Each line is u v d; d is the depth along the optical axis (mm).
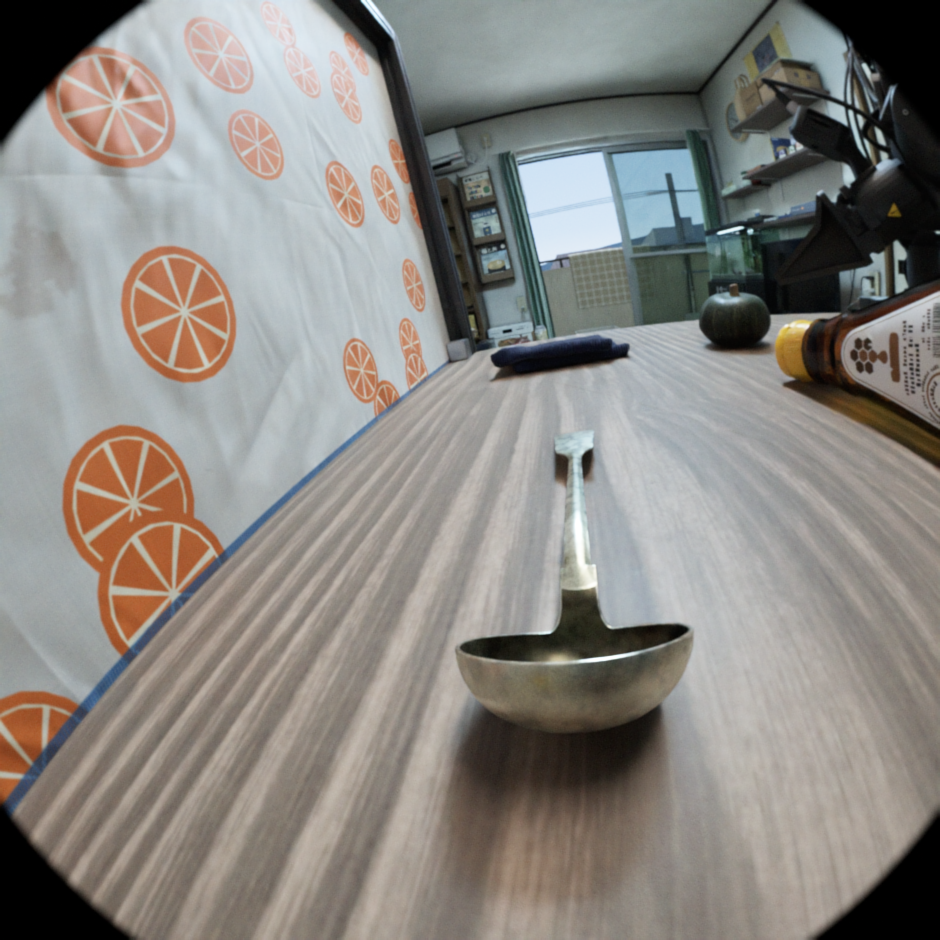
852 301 1275
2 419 65
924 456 95
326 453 248
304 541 159
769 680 59
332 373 263
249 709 81
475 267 2901
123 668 97
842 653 56
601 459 166
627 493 137
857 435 125
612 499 136
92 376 99
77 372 93
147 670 97
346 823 53
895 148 112
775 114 1133
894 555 69
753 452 139
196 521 145
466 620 100
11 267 60
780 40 815
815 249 194
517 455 191
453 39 1270
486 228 2755
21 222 59
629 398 232
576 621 83
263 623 113
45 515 79
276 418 204
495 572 115
